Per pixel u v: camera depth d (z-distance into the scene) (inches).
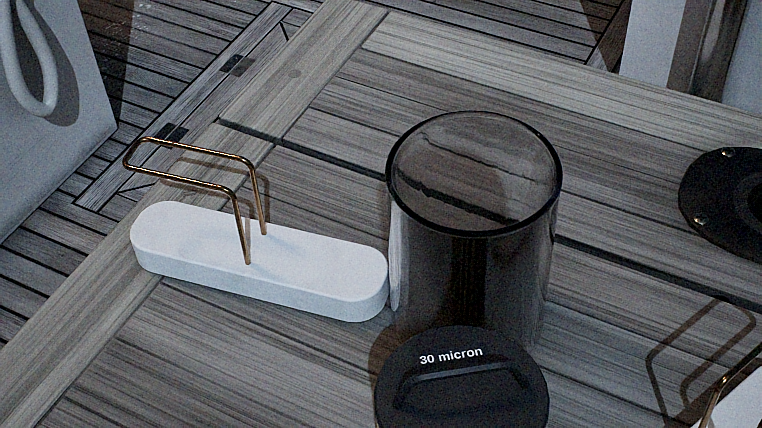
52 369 20.37
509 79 26.11
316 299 20.62
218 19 82.66
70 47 65.94
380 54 27.13
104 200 68.70
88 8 84.48
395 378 15.50
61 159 68.87
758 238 21.83
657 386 19.52
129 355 20.54
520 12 81.66
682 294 21.07
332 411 19.45
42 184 67.92
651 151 24.07
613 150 24.15
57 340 20.87
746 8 61.22
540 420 14.89
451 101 25.62
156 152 71.85
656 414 19.12
